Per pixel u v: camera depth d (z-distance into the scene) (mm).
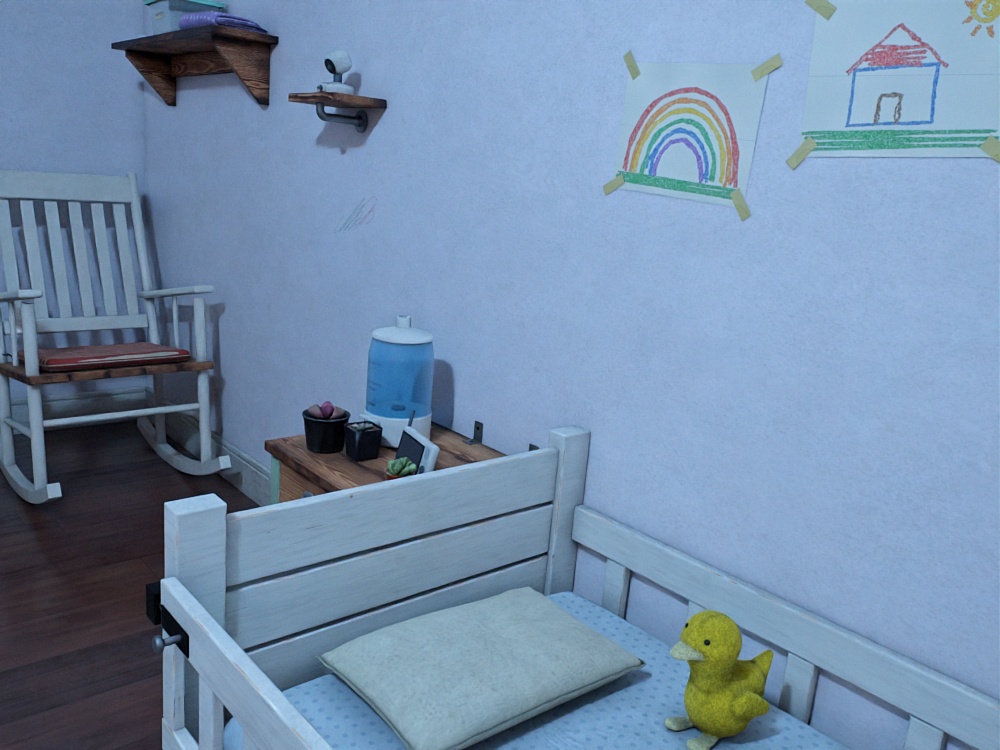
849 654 1221
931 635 1157
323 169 2280
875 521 1203
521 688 1164
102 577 2214
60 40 3028
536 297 1692
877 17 1137
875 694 1197
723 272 1357
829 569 1263
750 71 1287
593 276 1571
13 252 2831
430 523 1403
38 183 2907
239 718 925
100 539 2425
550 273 1656
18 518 2513
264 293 2617
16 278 2825
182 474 2961
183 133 2991
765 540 1342
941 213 1099
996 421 1071
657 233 1450
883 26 1132
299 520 1230
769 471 1326
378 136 2066
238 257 2737
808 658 1272
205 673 992
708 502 1419
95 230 3012
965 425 1100
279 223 2500
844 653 1227
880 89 1142
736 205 1326
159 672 1834
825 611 1274
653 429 1495
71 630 1963
